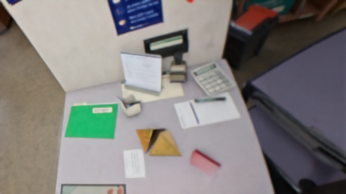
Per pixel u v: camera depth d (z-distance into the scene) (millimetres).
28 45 4088
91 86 1256
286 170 824
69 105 1277
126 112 981
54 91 3007
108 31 886
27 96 3297
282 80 720
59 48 1027
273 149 893
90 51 1010
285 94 694
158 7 736
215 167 625
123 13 792
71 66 1129
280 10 1511
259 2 1501
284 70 729
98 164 991
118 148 973
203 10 699
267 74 766
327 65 645
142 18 794
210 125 788
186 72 878
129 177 881
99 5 783
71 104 1272
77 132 1144
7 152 2931
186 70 882
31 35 980
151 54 918
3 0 830
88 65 1100
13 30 4855
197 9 702
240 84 1666
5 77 3961
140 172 865
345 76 604
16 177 2622
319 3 1411
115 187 891
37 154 2616
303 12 1477
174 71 908
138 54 882
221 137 744
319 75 647
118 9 781
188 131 829
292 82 694
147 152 889
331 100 598
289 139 866
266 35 1454
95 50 998
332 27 1397
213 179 699
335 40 665
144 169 861
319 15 1429
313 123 602
